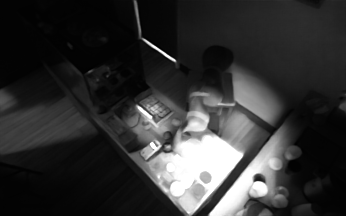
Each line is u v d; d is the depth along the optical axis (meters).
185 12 2.488
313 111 1.773
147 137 1.671
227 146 1.616
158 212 2.208
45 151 2.612
